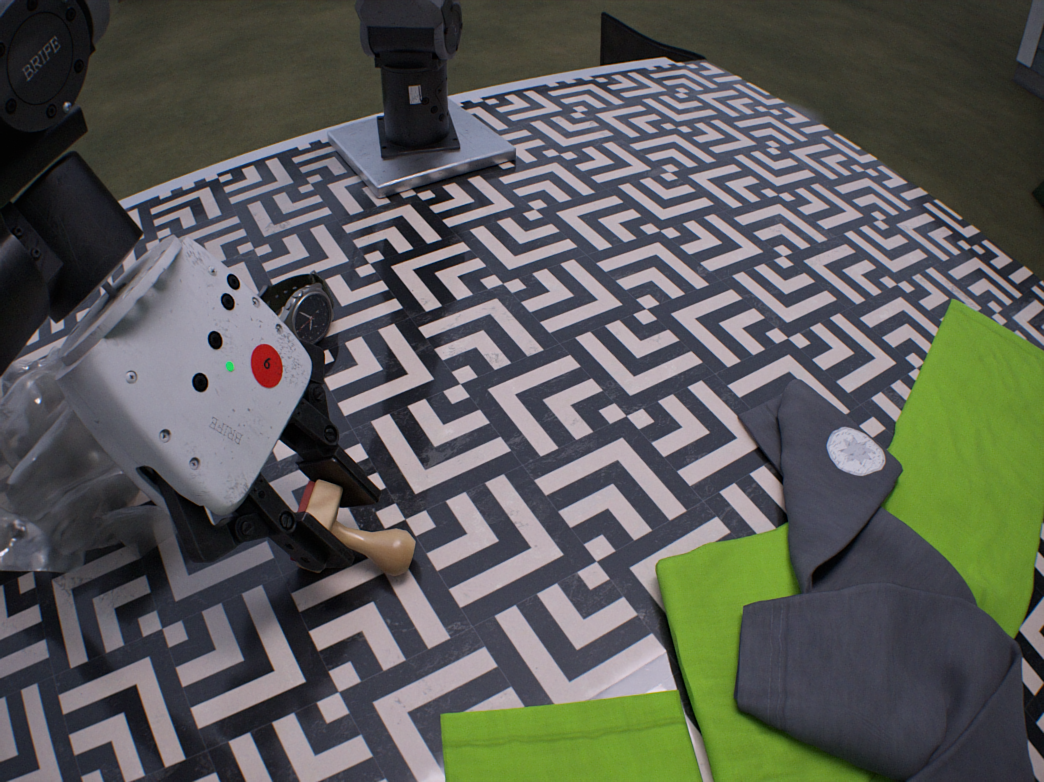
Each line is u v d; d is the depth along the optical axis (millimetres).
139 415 263
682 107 807
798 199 676
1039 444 467
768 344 529
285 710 338
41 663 337
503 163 692
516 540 413
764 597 385
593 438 464
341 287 558
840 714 313
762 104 835
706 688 343
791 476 428
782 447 448
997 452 461
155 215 636
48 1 180
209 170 698
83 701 327
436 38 583
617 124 763
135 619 364
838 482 419
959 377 512
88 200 243
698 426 473
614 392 491
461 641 370
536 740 333
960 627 341
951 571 364
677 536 417
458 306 545
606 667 363
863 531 397
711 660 354
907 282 595
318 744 328
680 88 848
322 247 594
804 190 690
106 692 332
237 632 365
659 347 522
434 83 632
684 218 637
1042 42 3099
